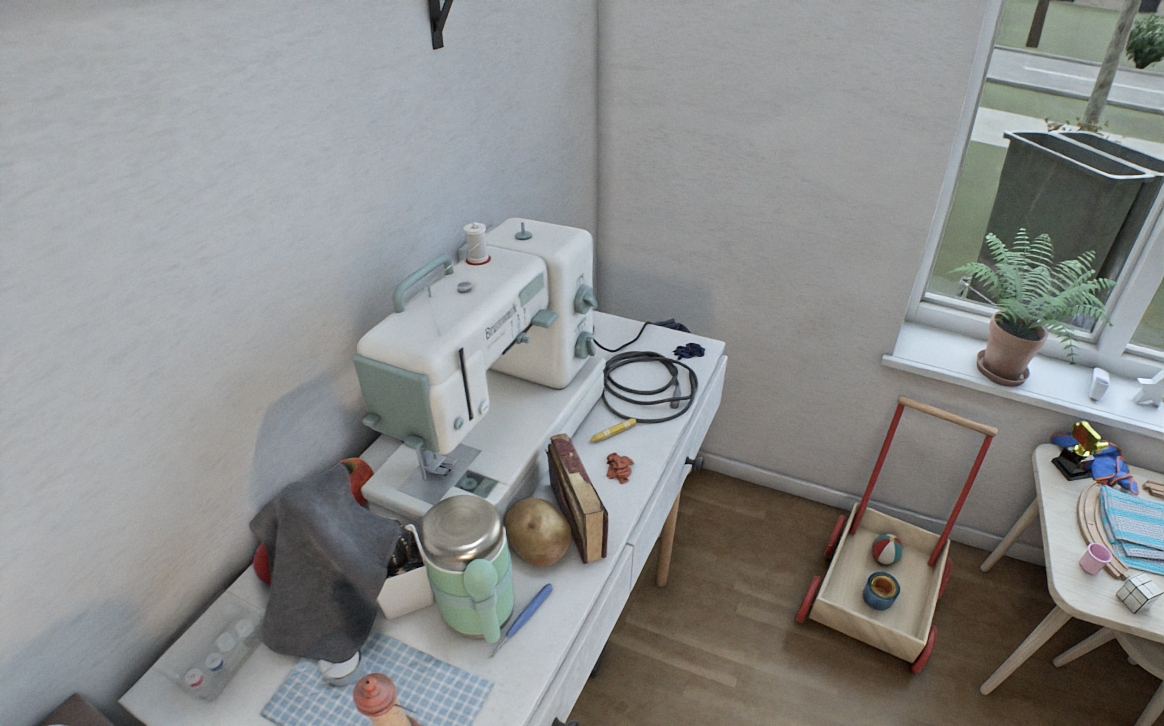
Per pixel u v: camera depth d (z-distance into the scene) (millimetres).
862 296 1443
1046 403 1347
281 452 820
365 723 620
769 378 1687
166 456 649
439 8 860
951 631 1463
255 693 641
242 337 714
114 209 528
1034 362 1468
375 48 778
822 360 1586
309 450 871
